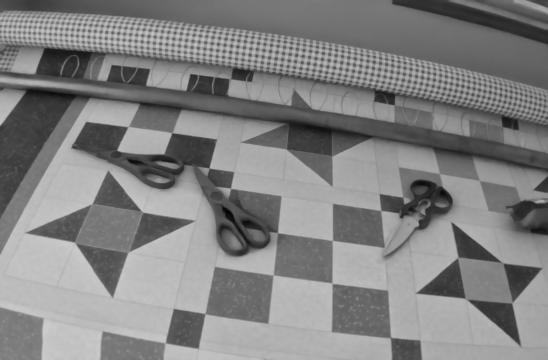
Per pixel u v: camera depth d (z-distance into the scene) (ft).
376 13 6.833
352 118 3.183
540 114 3.207
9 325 2.061
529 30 6.588
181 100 3.179
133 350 2.057
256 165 2.938
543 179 3.171
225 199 2.661
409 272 2.478
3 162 2.734
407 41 7.046
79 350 2.069
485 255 2.609
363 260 2.507
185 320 2.158
